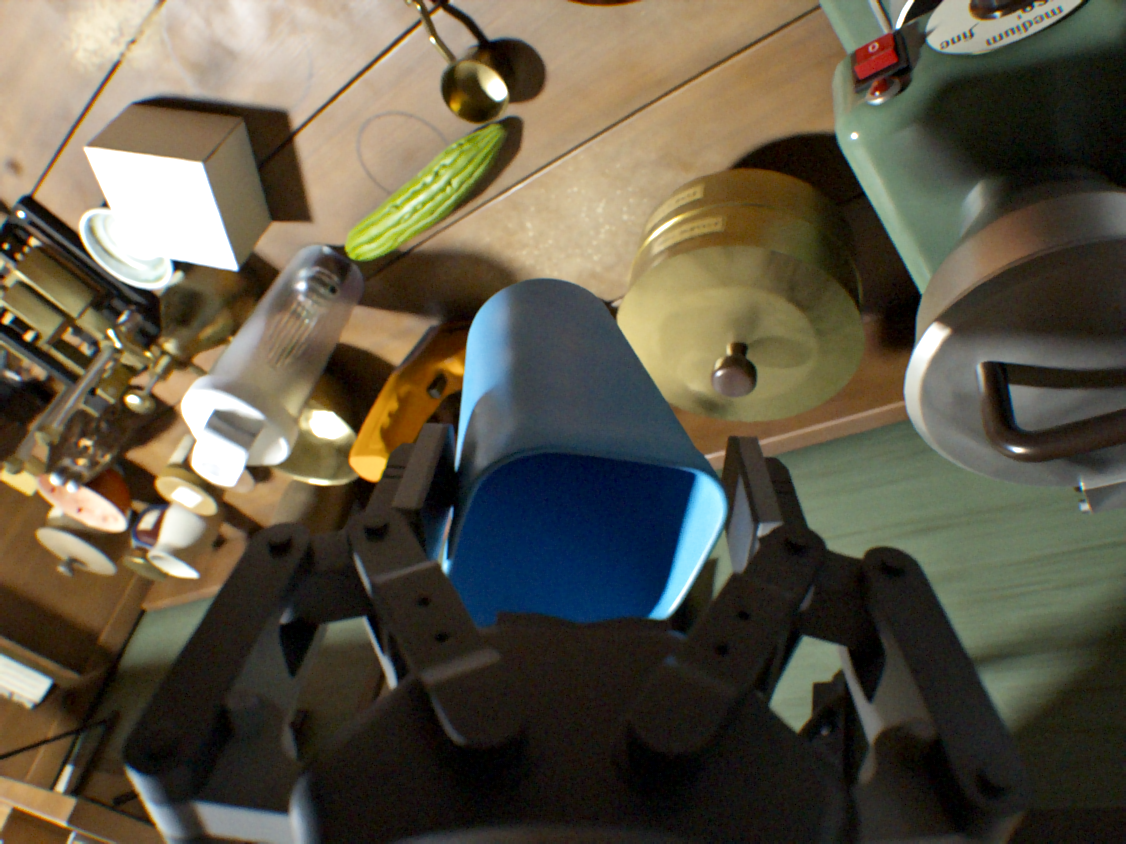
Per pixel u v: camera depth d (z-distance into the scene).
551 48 0.477
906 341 0.557
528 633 0.131
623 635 0.132
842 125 0.293
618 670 0.125
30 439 0.748
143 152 0.532
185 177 0.540
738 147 0.505
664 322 0.471
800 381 0.486
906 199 0.303
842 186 0.510
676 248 0.442
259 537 0.149
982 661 0.412
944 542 0.471
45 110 0.593
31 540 1.253
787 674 0.488
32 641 1.212
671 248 0.446
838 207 0.524
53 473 0.903
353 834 0.099
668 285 0.450
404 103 0.530
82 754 1.175
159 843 0.603
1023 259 0.220
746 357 0.478
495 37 0.478
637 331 0.485
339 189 0.604
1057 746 0.361
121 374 0.760
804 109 0.473
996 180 0.286
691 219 0.453
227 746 0.116
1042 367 0.237
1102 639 0.376
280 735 0.119
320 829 0.099
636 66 0.475
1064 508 0.432
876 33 0.397
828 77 0.453
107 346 0.720
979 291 0.229
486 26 0.473
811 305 0.437
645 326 0.479
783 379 0.487
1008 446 0.222
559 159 0.544
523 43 0.478
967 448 0.280
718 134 0.500
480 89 0.508
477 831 0.076
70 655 1.253
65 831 0.714
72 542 1.135
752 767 0.109
